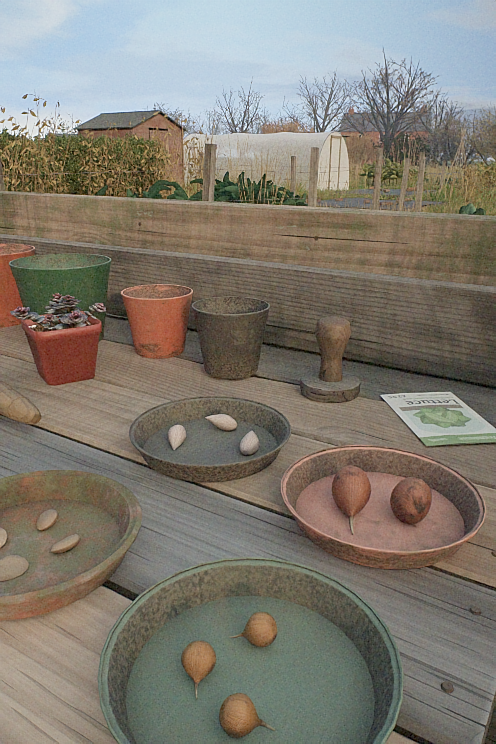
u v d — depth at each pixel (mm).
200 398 566
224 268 801
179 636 305
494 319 629
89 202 996
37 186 9022
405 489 391
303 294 747
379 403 608
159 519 410
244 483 455
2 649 304
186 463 479
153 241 945
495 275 684
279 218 813
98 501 414
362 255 763
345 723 258
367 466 469
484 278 691
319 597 322
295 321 764
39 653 302
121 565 363
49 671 292
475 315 639
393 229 732
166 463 451
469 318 643
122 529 382
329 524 400
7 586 335
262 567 334
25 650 304
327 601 319
